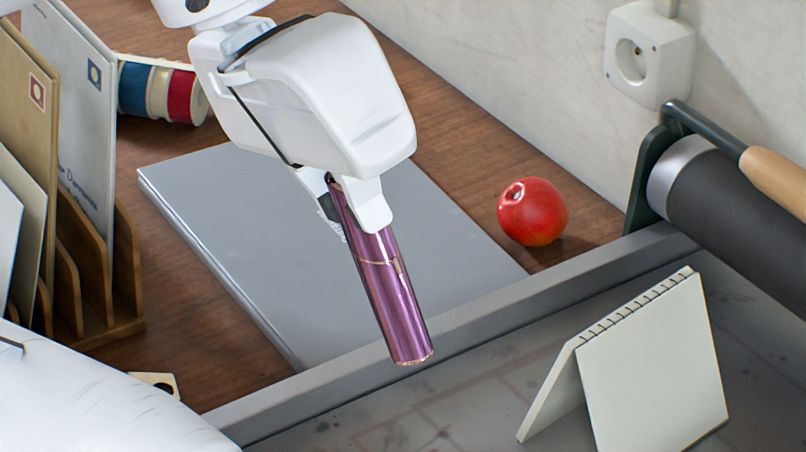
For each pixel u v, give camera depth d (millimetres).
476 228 1965
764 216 1640
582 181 2088
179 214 1976
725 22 1836
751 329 1680
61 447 982
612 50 1909
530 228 1947
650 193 1719
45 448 983
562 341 1665
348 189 1197
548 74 2075
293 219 1972
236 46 1237
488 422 1590
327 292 1888
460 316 1648
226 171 2031
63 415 992
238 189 2008
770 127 1834
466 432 1581
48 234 1813
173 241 1982
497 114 2171
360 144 1130
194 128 2129
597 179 2066
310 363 1812
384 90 1133
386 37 2268
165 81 2101
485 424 1588
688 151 1703
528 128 2134
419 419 1591
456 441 1573
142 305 1869
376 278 1247
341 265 1919
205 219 1970
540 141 2124
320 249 1937
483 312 1652
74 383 1008
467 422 1590
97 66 1778
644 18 1882
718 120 1887
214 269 1930
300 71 1123
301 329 1847
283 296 1883
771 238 1629
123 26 2278
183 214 1976
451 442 1572
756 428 1589
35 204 1782
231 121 1283
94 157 1827
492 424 1588
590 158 2064
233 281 1899
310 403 1585
